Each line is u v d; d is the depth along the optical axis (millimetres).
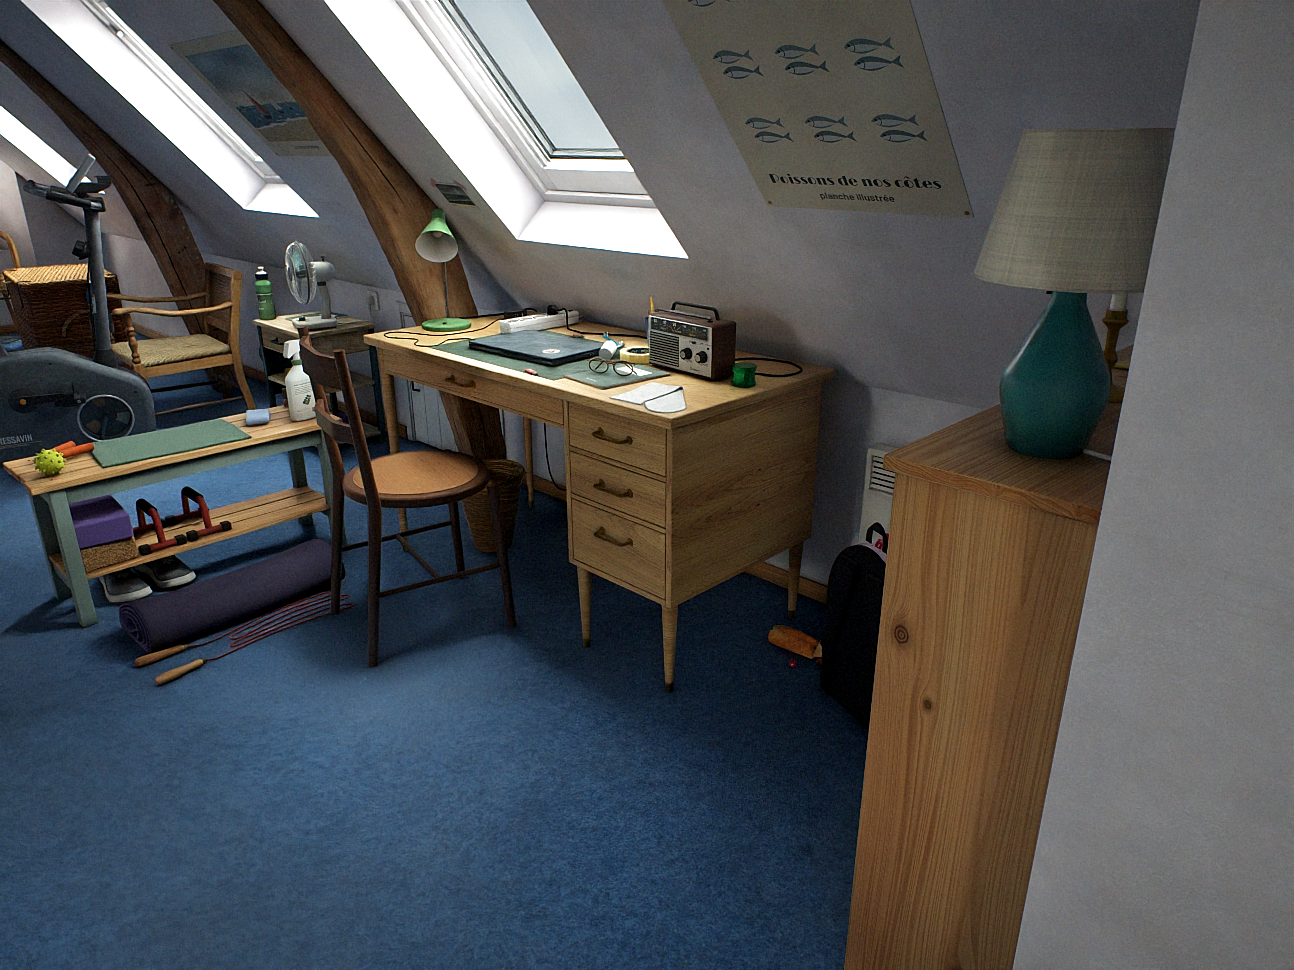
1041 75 1366
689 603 2772
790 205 1969
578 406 2248
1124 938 928
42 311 5414
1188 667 814
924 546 1124
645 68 1841
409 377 2793
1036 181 984
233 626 2655
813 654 2426
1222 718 805
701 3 1608
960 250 1799
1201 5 682
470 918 1655
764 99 1730
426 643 2560
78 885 1733
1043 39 1314
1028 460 1094
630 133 2062
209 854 1807
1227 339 727
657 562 2191
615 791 1975
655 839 1840
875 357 2322
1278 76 661
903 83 1518
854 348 2340
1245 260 705
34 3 3485
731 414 2179
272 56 2542
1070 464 1080
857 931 1384
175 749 2120
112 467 2611
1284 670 760
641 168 2159
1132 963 929
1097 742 894
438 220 2813
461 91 2614
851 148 1717
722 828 1868
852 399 2517
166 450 2737
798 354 2530
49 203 6709
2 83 4636
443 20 2402
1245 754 799
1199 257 726
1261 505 741
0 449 3686
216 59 2943
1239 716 795
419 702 2292
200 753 2105
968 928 1232
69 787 1997
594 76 1954
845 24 1479
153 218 4638
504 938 1614
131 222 5859
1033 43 1328
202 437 2857
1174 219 731
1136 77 1287
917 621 1160
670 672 2302
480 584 2898
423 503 2369
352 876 1751
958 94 1478
